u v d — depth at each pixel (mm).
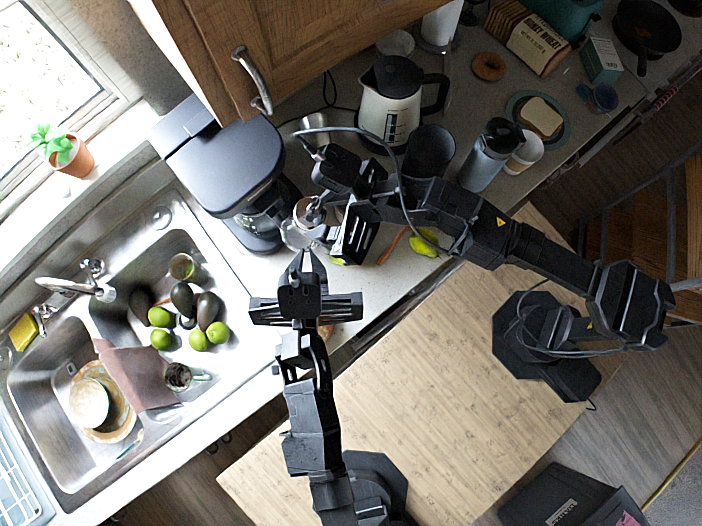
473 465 827
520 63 1071
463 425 845
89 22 516
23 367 945
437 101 927
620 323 448
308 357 477
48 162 717
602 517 1132
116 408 1059
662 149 2009
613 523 1121
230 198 655
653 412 1722
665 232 1417
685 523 1598
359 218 522
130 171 896
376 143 982
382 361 875
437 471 827
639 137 2023
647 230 1419
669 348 1784
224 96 476
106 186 874
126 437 1052
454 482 821
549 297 888
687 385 1741
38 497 843
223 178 662
